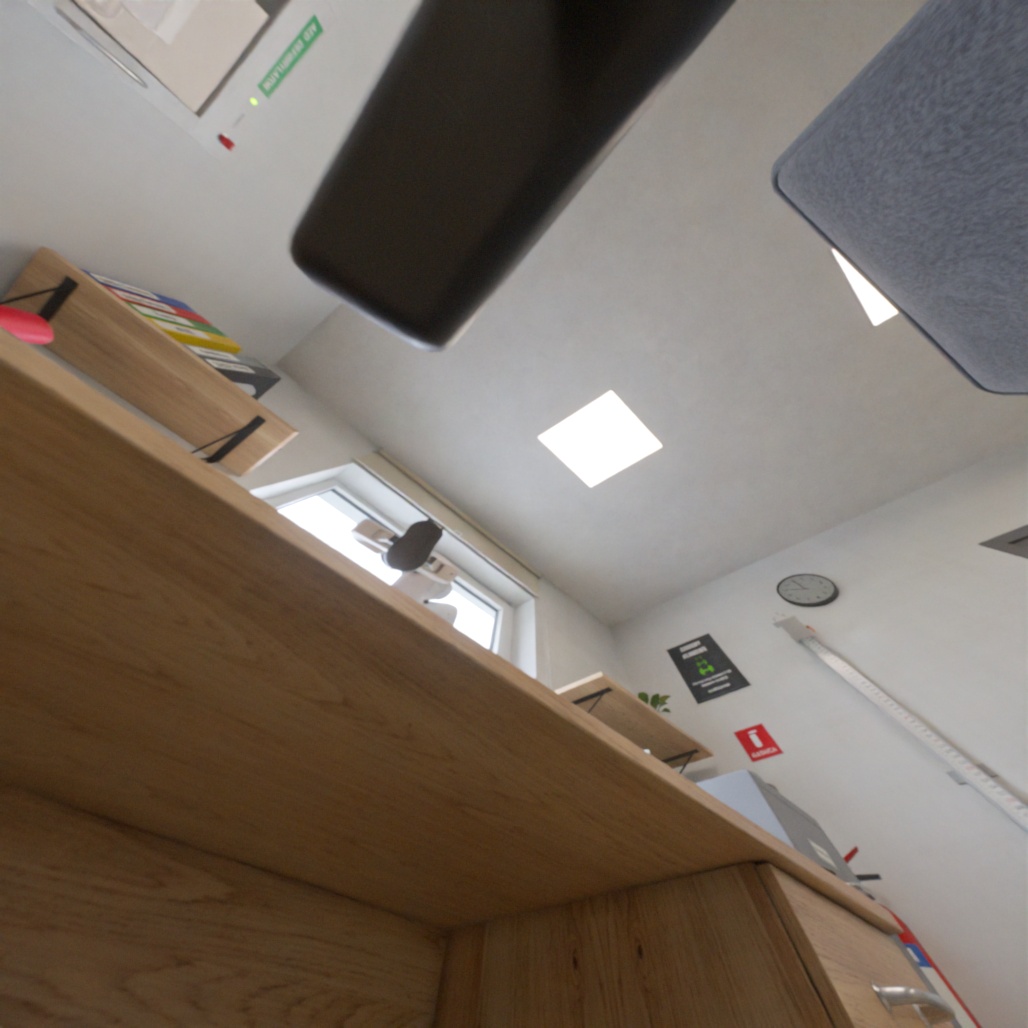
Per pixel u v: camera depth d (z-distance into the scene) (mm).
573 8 78
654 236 1669
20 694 293
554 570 2550
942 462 2143
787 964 337
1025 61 175
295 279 1475
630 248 1691
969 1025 764
